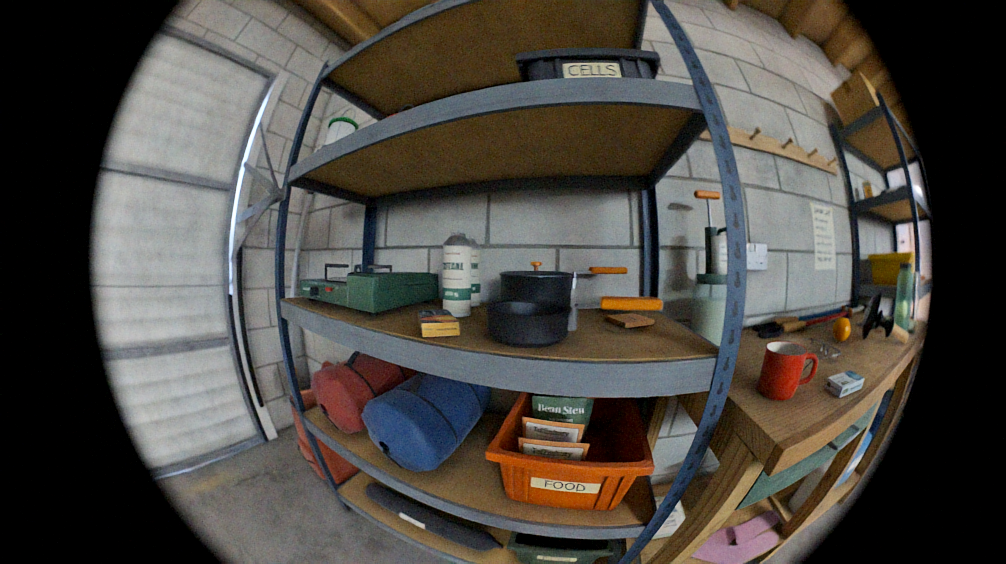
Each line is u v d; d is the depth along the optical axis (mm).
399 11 941
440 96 797
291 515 270
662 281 630
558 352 310
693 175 603
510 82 732
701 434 215
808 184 431
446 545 372
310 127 1054
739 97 524
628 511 268
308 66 864
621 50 293
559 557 287
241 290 672
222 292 590
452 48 546
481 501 338
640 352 286
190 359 326
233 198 625
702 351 251
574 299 700
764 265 491
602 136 433
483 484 393
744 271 215
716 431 237
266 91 637
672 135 377
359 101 720
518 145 502
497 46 549
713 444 230
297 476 501
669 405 596
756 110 502
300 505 350
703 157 591
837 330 195
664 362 246
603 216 683
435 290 693
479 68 652
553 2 371
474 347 326
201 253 471
